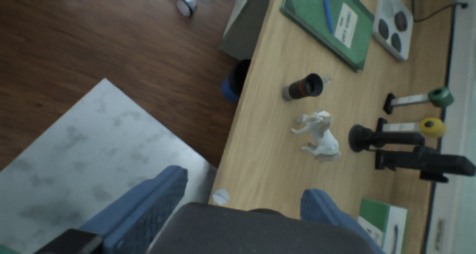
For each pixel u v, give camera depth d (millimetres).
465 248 389
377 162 478
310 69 394
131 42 916
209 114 1079
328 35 393
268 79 349
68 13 811
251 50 1017
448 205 412
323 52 411
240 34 911
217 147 1097
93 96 292
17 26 740
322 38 399
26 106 752
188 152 353
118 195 305
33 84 761
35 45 764
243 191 326
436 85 501
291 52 373
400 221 430
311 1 374
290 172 368
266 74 348
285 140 364
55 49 792
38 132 767
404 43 548
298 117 378
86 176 287
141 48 935
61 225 273
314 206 82
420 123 402
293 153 372
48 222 267
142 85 936
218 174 326
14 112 736
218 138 1100
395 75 534
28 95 754
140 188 68
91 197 289
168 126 986
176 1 951
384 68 510
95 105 293
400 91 544
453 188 414
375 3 498
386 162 363
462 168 265
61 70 801
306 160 386
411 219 460
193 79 1043
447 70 516
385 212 406
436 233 414
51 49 786
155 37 962
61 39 801
